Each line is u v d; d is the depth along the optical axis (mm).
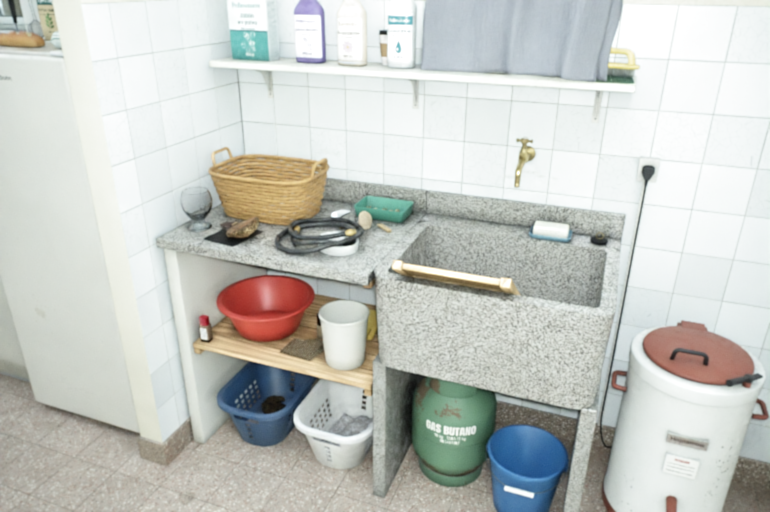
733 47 1733
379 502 2134
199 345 2209
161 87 1968
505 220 2146
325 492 2175
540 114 1996
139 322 2046
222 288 2348
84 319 2239
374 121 2215
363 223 2082
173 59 2000
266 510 2100
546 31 1413
